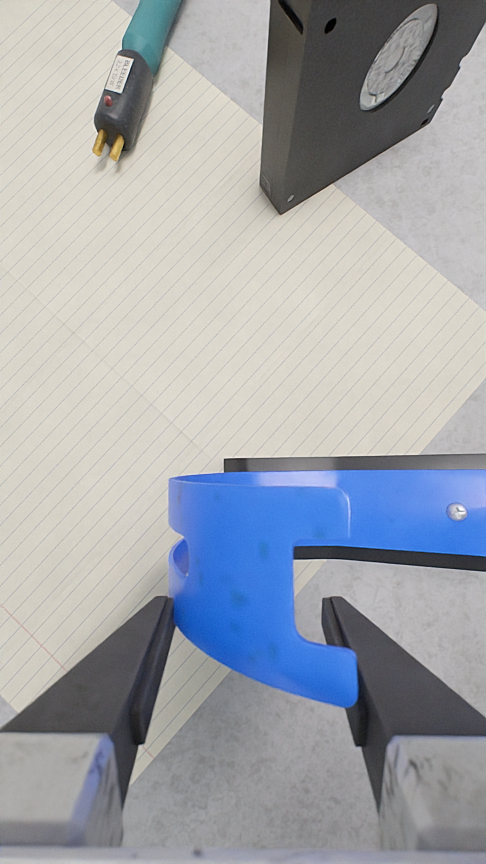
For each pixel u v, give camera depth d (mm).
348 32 119
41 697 58
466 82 199
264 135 161
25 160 197
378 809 55
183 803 170
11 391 186
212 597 70
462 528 142
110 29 203
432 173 195
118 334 188
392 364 186
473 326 187
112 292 190
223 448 183
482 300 189
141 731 60
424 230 192
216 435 184
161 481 182
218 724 172
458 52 159
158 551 179
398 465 154
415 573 178
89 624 176
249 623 63
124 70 178
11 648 176
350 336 187
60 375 187
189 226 193
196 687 174
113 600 177
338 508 57
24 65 202
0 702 174
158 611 81
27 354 188
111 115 176
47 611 177
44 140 198
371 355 187
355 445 183
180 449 183
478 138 196
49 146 198
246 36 203
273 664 60
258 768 171
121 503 181
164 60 201
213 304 189
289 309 189
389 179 195
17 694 174
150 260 192
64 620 177
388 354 187
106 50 202
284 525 61
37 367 187
